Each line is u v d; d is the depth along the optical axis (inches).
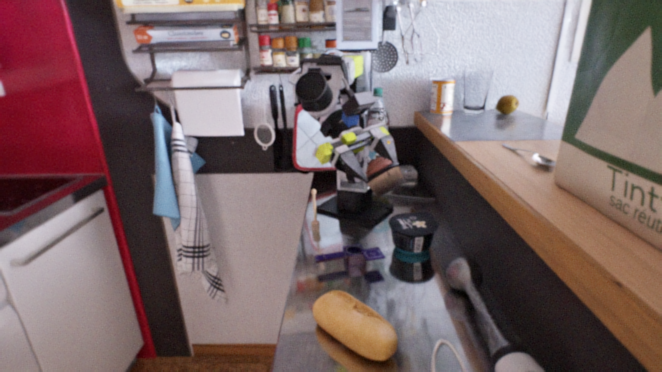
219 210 54.51
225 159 51.28
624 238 16.18
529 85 47.28
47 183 48.26
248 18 45.00
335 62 24.85
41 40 45.70
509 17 44.45
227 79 43.72
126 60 46.85
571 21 44.49
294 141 44.27
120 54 46.47
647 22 15.32
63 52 46.17
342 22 38.10
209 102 44.57
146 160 51.54
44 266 41.90
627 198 16.52
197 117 45.33
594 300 14.09
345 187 37.05
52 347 42.88
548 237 17.19
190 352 64.38
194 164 50.55
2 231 36.03
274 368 19.81
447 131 36.63
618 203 17.09
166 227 55.70
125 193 53.43
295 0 44.19
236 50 42.48
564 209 19.11
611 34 17.03
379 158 23.97
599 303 13.81
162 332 62.70
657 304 12.10
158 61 47.00
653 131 14.63
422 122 43.74
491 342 19.28
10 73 47.21
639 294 12.60
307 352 20.80
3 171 52.13
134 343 59.59
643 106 14.99
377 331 19.44
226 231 55.76
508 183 22.82
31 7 44.36
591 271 14.23
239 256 57.33
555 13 44.21
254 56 46.58
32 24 45.05
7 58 46.55
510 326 22.37
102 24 45.24
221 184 52.99
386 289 26.03
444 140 34.44
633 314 12.19
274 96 43.97
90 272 49.48
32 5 44.28
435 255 30.08
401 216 31.83
